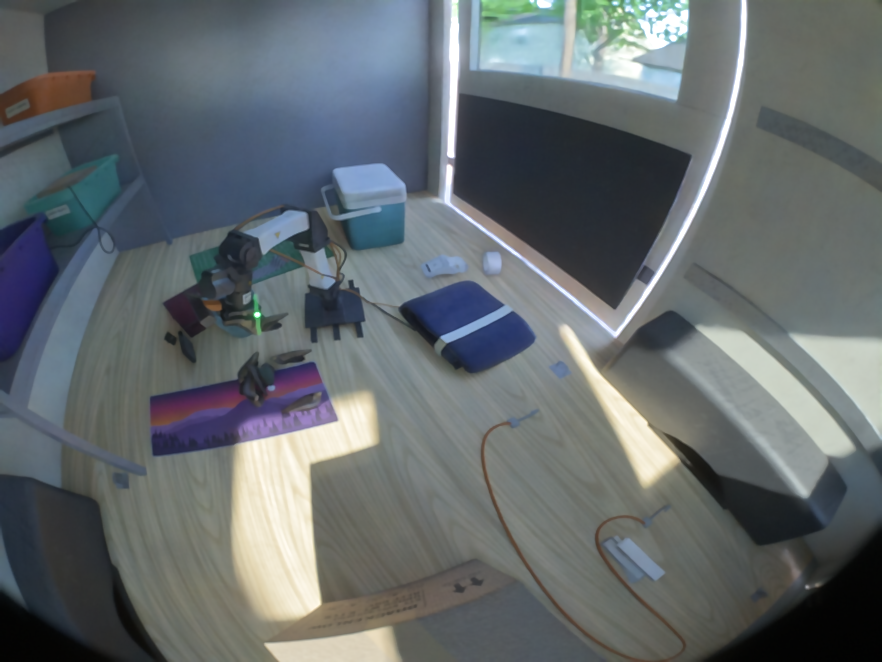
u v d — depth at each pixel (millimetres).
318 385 899
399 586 387
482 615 182
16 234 562
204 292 617
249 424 768
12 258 439
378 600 305
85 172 870
